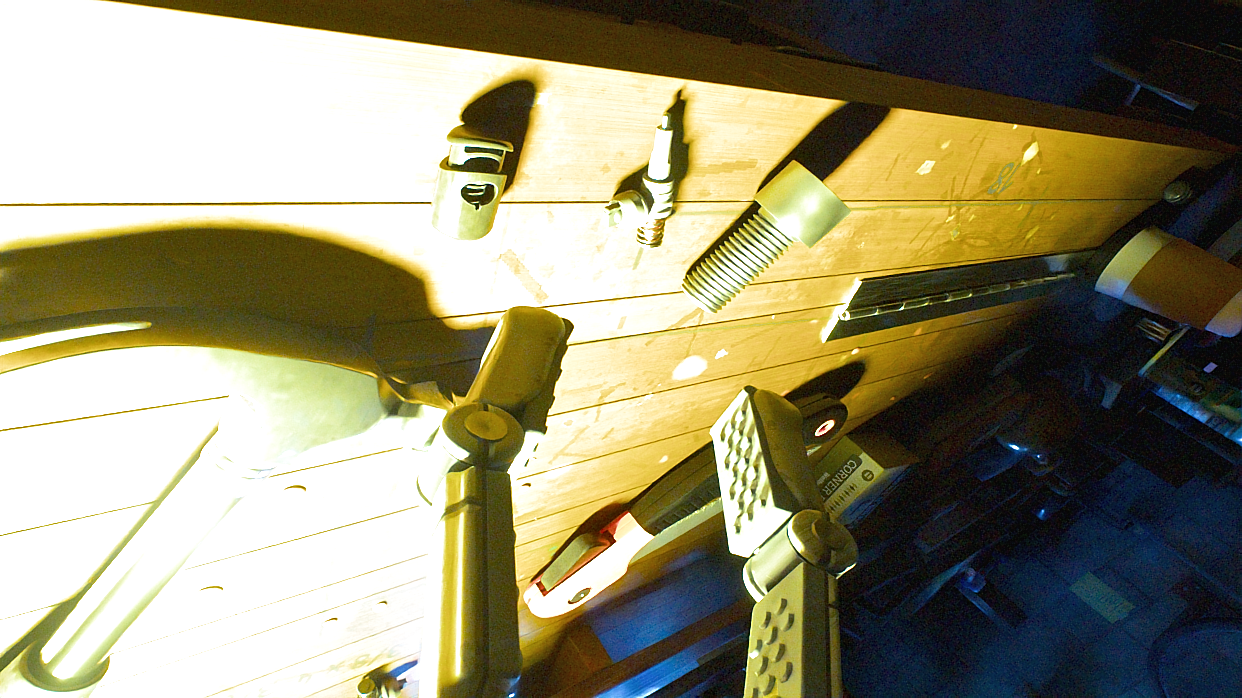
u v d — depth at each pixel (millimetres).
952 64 1702
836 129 255
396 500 268
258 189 157
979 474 856
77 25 121
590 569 375
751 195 255
